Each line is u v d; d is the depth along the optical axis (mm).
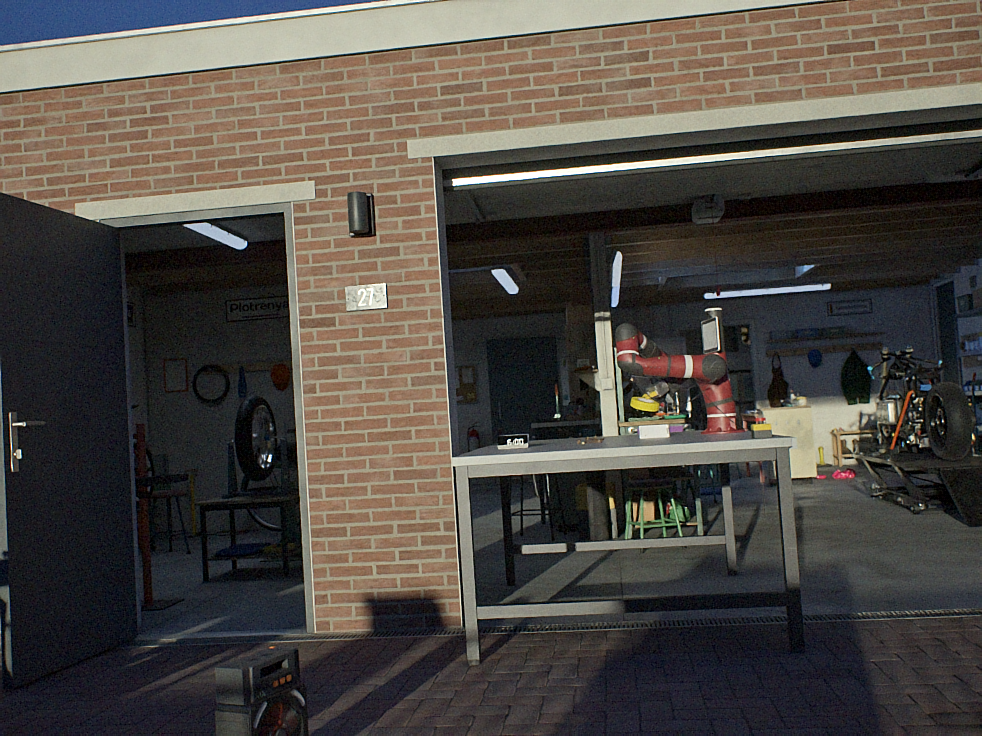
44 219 4343
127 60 4905
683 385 13814
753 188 6856
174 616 5361
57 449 4314
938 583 4922
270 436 7156
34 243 4264
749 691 3295
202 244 8347
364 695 3548
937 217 8455
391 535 4666
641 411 7609
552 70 4662
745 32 4558
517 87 4680
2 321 4030
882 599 4627
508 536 5659
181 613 5439
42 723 3453
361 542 4680
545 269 10081
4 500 3971
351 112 4778
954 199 7688
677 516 6700
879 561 5674
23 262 4184
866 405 13781
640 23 4623
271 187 4805
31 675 4044
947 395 7737
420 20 4726
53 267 4380
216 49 4849
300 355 4755
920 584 4926
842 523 7458
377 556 4666
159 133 4894
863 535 6755
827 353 13877
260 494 6908
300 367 4763
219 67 4844
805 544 6513
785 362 13943
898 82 4464
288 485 6957
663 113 4591
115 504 4708
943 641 3785
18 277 4146
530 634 4361
